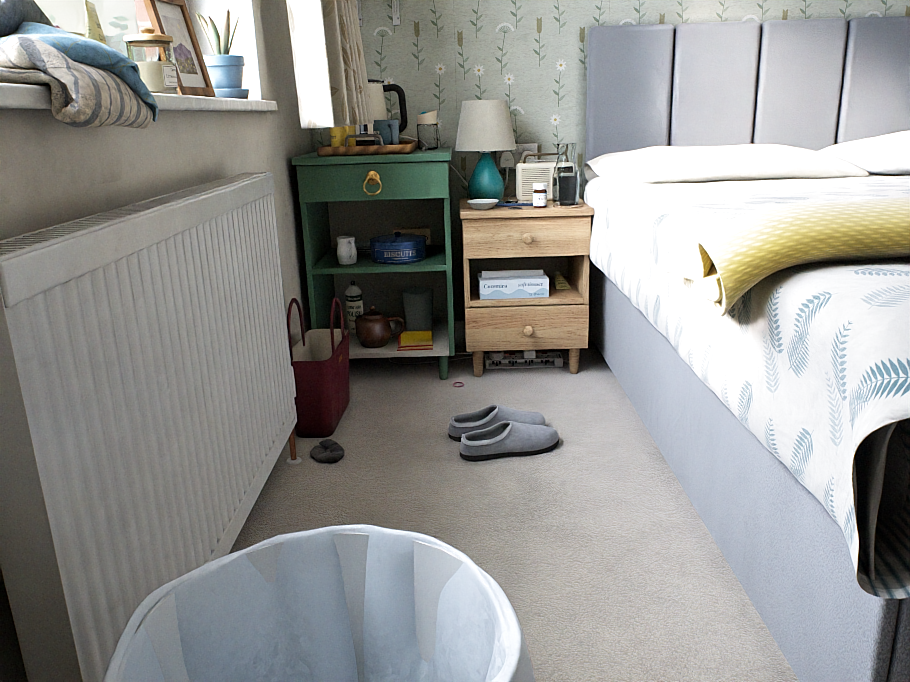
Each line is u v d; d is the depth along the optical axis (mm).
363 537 821
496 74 2636
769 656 1220
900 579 795
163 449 1050
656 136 2616
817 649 1043
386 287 2829
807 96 2579
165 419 1069
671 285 1522
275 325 1695
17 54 880
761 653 1227
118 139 1157
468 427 2036
